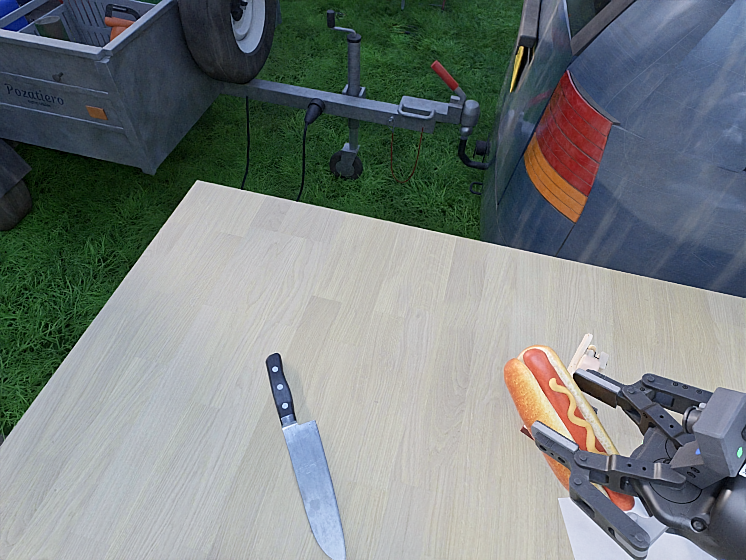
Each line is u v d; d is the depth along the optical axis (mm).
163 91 1547
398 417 682
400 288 820
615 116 836
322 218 915
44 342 1662
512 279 841
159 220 1991
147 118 1502
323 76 2724
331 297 804
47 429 654
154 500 604
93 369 710
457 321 784
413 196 2108
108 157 1606
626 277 853
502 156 1310
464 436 668
